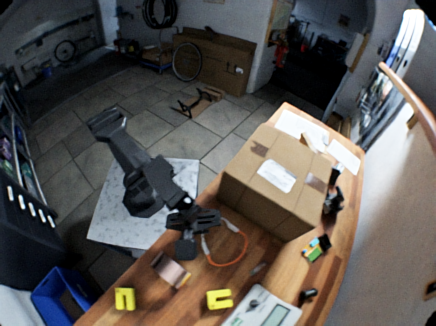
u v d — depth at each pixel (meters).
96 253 1.130
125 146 0.390
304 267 0.482
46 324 0.530
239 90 2.433
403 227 0.335
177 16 2.336
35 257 0.649
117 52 3.435
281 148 0.534
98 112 2.123
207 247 0.508
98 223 0.667
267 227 0.526
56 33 2.792
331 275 0.461
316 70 4.076
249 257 0.498
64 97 2.355
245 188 0.452
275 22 1.762
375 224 0.499
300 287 0.442
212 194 0.618
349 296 0.392
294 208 0.414
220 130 2.055
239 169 0.471
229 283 0.448
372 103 1.036
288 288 0.442
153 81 2.683
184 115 2.169
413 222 0.298
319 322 0.367
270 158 0.505
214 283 0.446
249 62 2.130
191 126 2.054
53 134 1.826
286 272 0.472
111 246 0.779
